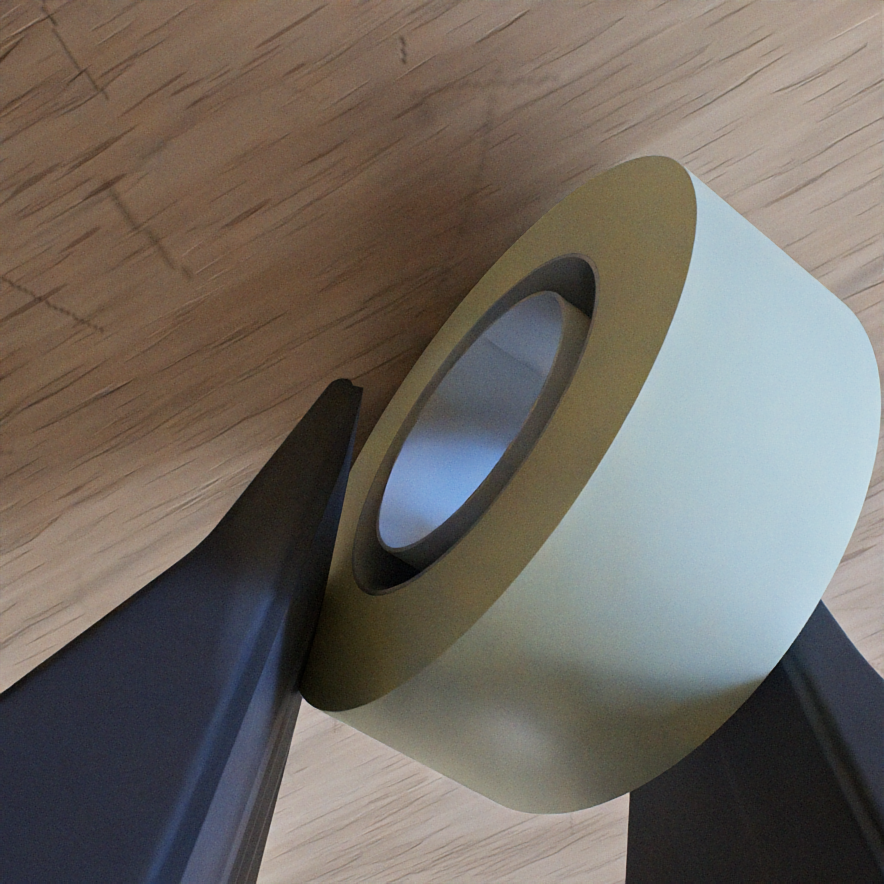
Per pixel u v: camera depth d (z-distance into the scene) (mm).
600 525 56
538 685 60
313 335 106
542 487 60
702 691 61
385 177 99
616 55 95
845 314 71
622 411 56
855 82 98
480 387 94
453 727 64
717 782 68
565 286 88
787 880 57
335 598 84
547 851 143
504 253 101
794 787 58
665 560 57
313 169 98
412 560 77
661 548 57
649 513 56
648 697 61
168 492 113
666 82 97
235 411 109
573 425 61
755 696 65
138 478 112
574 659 59
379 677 65
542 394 69
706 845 68
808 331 65
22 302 102
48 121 94
